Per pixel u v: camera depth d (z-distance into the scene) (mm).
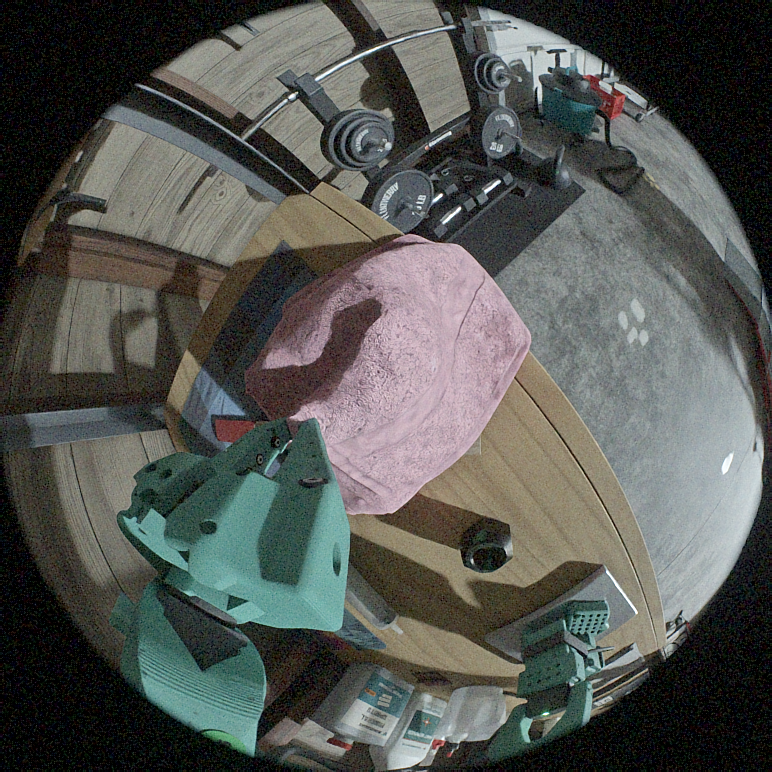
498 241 963
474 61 246
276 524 52
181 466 60
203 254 811
